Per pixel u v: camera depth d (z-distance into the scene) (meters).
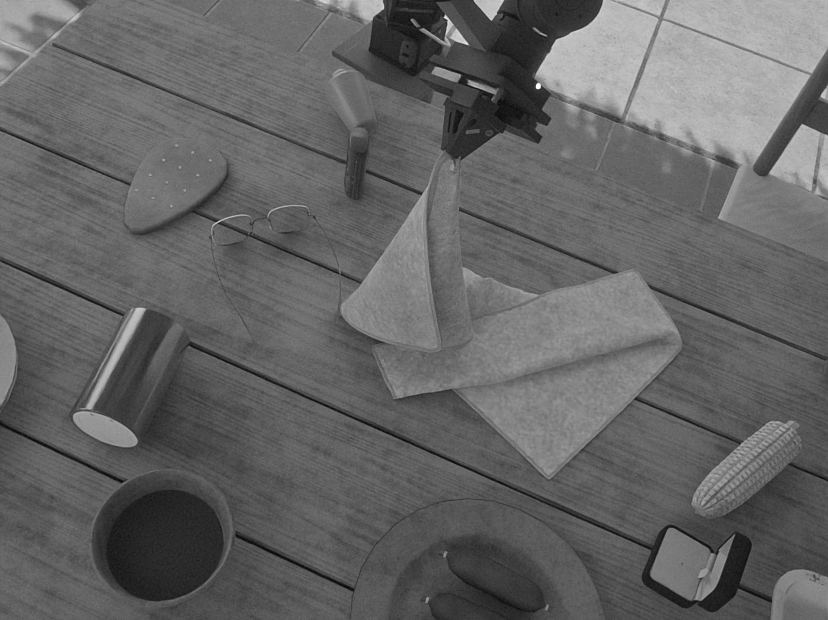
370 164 1.126
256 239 1.038
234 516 0.832
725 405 0.988
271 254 1.020
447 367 0.956
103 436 0.840
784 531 0.907
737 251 1.131
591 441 0.936
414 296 0.845
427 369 0.952
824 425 0.992
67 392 0.882
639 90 2.487
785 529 0.908
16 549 0.785
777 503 0.925
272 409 0.904
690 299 1.072
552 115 2.369
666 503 0.906
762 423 0.981
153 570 0.763
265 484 0.856
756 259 1.128
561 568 0.832
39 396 0.875
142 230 1.001
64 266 0.969
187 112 1.133
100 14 1.220
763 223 1.585
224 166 1.073
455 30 2.524
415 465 0.890
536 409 0.947
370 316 0.910
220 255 1.008
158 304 0.958
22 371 0.888
